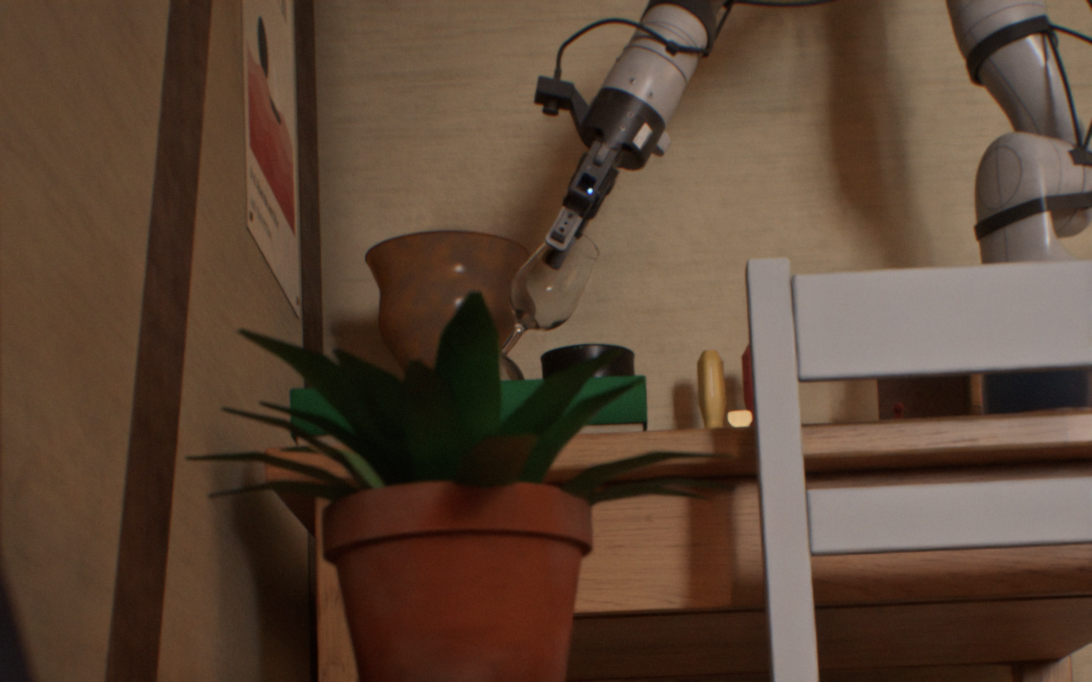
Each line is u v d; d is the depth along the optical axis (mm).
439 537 1059
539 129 2395
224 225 1777
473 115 2399
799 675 1496
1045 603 1737
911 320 1571
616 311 2362
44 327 1192
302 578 2127
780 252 2367
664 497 1694
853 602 1684
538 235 2377
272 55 2082
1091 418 1639
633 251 2372
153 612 1432
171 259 1547
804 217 2372
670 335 2356
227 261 1783
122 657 1338
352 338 2365
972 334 1569
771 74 2397
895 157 2380
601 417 1669
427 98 2403
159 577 1456
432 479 1078
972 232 2365
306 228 2263
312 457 1649
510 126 2396
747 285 1588
